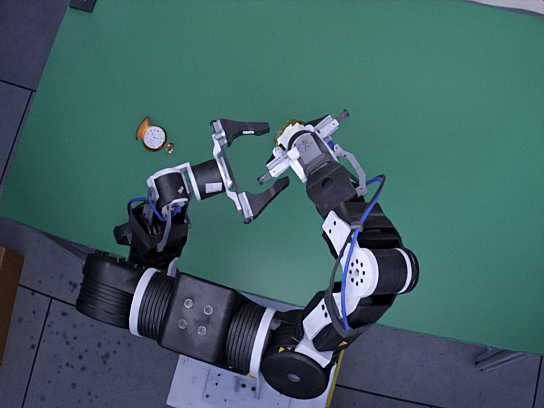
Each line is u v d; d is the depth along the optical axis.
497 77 1.715
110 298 1.065
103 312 1.055
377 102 1.681
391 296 1.005
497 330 1.470
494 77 1.715
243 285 1.494
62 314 2.159
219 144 1.306
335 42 1.740
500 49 1.745
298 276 1.508
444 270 1.523
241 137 1.634
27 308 2.158
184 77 1.690
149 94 1.668
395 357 2.158
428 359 2.157
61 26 1.732
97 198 1.558
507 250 1.544
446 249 1.542
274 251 1.529
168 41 1.727
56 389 2.054
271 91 1.683
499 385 2.125
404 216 1.571
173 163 1.602
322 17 1.767
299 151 1.109
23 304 2.163
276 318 1.076
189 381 1.678
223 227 1.546
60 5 2.629
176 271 1.331
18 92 2.477
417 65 1.722
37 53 2.544
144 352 2.128
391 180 1.604
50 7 2.624
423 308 1.487
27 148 1.597
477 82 1.708
